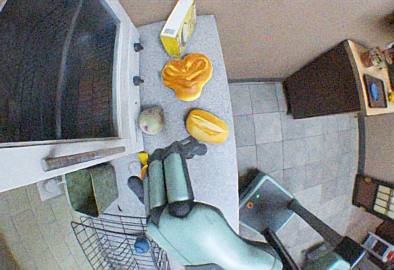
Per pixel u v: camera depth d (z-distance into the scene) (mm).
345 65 476
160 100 424
